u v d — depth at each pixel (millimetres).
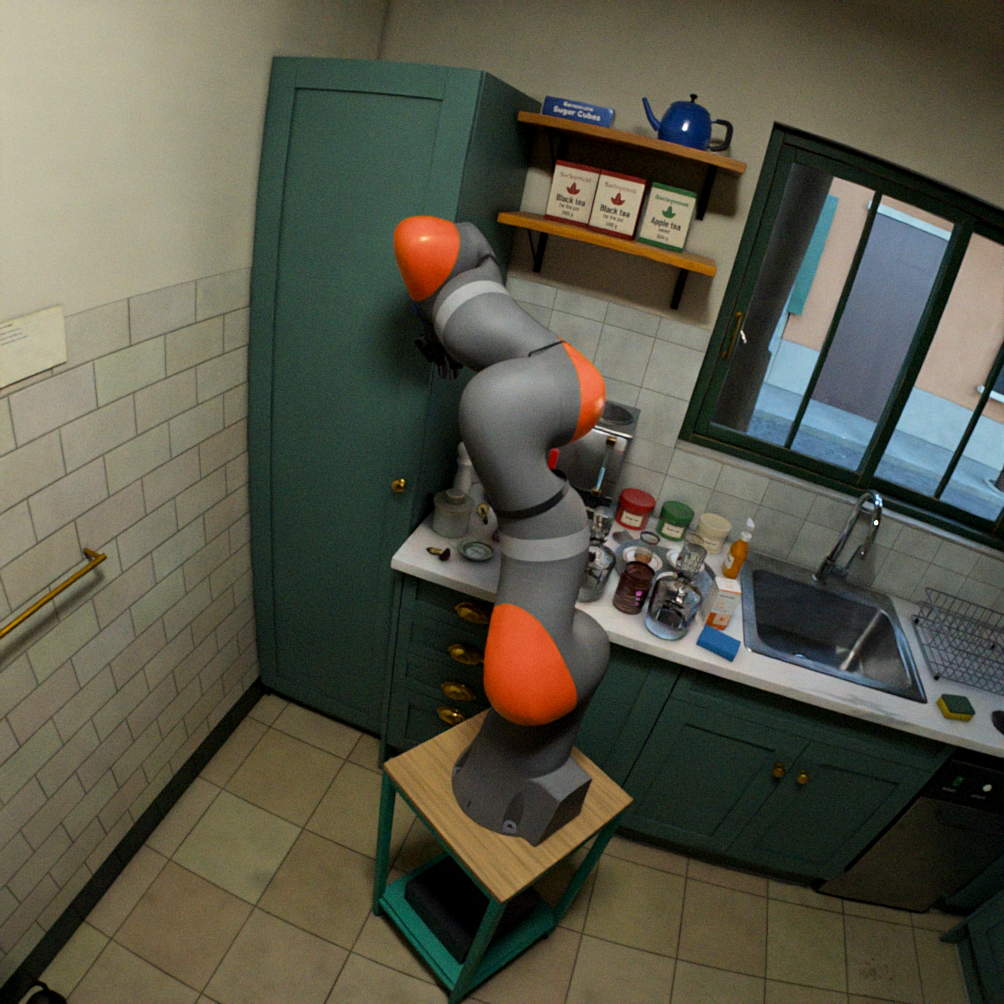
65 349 932
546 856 1094
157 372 1199
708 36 1281
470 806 1131
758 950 1653
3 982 1045
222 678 1848
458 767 1219
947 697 1393
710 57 1307
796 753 1522
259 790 1844
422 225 1003
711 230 1524
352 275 1337
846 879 1755
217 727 1888
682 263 1371
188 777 1769
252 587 1889
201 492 1491
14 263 768
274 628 1958
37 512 981
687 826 1775
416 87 1097
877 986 1551
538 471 864
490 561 1586
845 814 1594
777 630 1861
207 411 1415
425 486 1630
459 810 1146
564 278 1692
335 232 1298
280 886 1591
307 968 1406
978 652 1615
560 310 1729
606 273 1654
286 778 1908
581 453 1592
